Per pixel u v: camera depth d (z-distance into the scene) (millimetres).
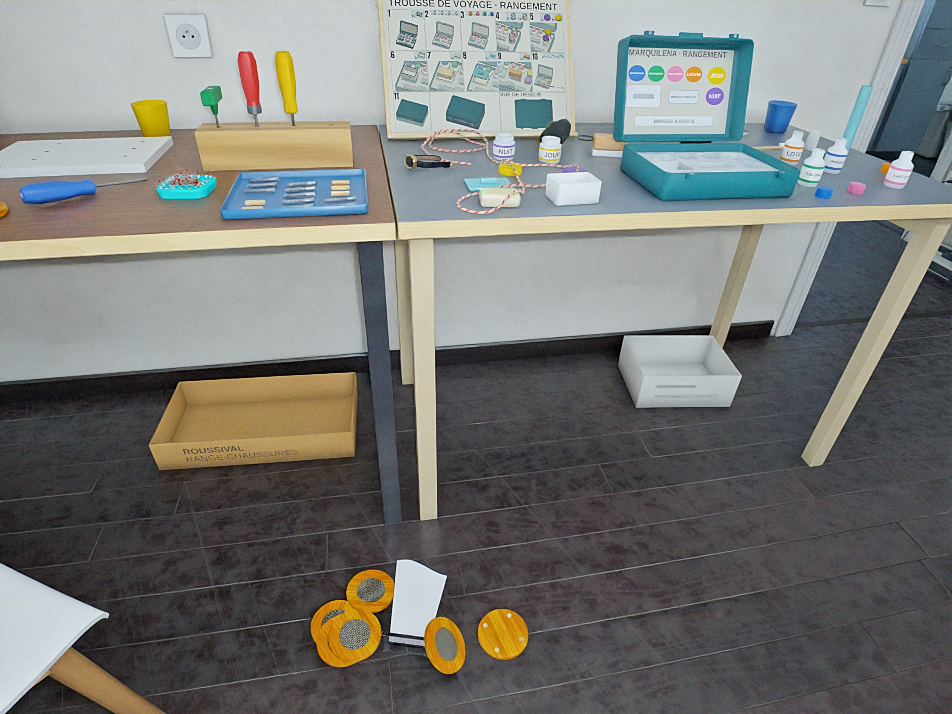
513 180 1032
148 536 1252
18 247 761
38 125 1239
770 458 1526
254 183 962
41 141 1110
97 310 1513
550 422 1622
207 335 1621
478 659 1054
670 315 1910
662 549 1272
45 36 1149
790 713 987
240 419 1576
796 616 1144
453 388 1736
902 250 2780
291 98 1007
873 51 1510
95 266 1444
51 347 1547
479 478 1434
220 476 1408
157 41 1195
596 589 1184
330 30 1247
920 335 2096
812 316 2187
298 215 848
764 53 1460
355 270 1594
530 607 1146
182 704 968
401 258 1499
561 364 1860
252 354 1685
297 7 1210
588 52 1378
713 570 1231
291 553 1231
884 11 1453
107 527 1267
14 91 1193
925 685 1030
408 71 1220
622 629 1112
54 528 1258
